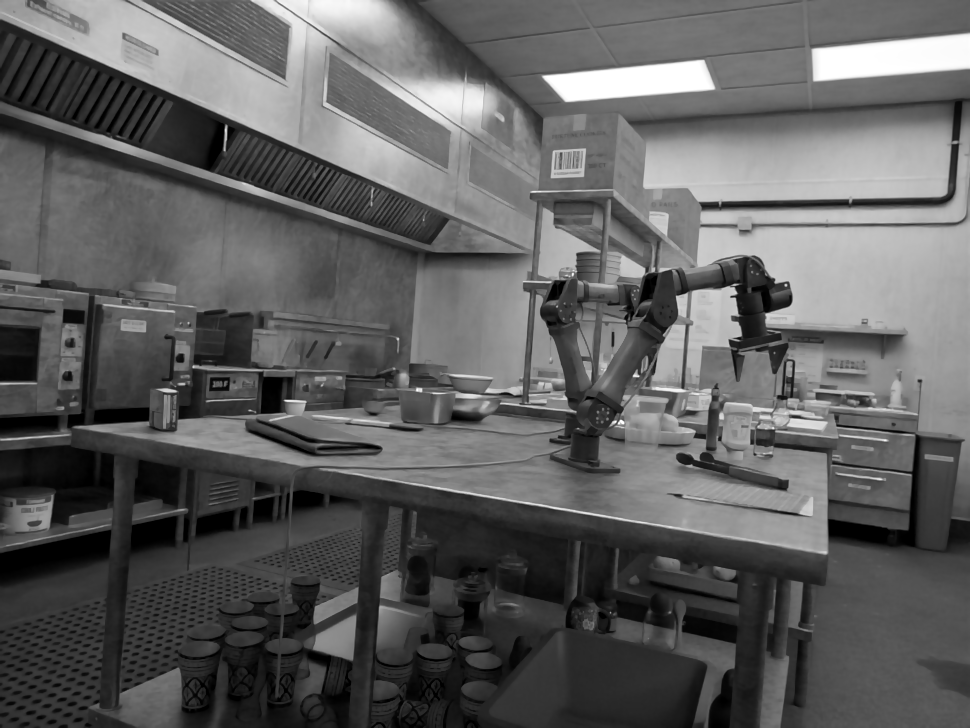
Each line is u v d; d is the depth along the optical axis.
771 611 2.552
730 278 1.633
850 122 5.590
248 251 4.990
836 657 2.858
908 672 2.763
